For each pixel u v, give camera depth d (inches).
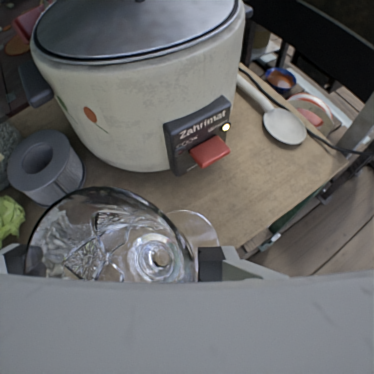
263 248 34.89
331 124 25.56
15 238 14.05
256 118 17.27
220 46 8.86
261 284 2.06
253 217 14.27
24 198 15.19
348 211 36.88
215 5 9.12
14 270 3.51
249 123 17.09
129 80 8.42
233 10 9.36
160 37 8.18
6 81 35.57
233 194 14.90
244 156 15.97
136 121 10.40
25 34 34.18
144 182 15.39
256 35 37.65
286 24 25.63
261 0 26.23
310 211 37.76
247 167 15.63
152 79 8.58
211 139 12.40
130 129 10.87
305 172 15.39
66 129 17.44
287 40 27.03
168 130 10.66
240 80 17.84
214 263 3.47
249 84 17.62
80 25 8.60
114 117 10.16
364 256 33.80
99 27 8.40
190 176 15.47
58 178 13.29
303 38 24.93
